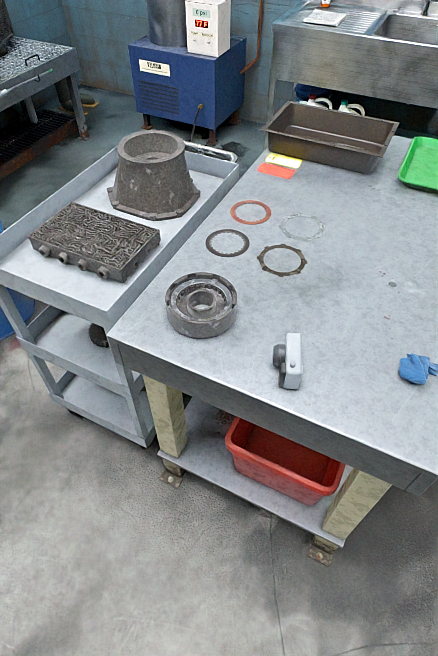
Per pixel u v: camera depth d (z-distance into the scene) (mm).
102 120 3712
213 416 1634
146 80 3260
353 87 2595
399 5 2698
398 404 872
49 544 1527
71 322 1575
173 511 1600
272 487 1440
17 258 1273
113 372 1431
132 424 1694
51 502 1622
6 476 1687
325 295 1074
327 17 2584
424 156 1515
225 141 3464
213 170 1552
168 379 1008
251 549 1516
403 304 1053
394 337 986
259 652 1328
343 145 1549
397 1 2689
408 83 2453
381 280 1109
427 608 1401
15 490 1651
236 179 1513
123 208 1416
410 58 2368
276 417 901
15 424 1833
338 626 1370
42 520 1580
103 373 1429
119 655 1323
